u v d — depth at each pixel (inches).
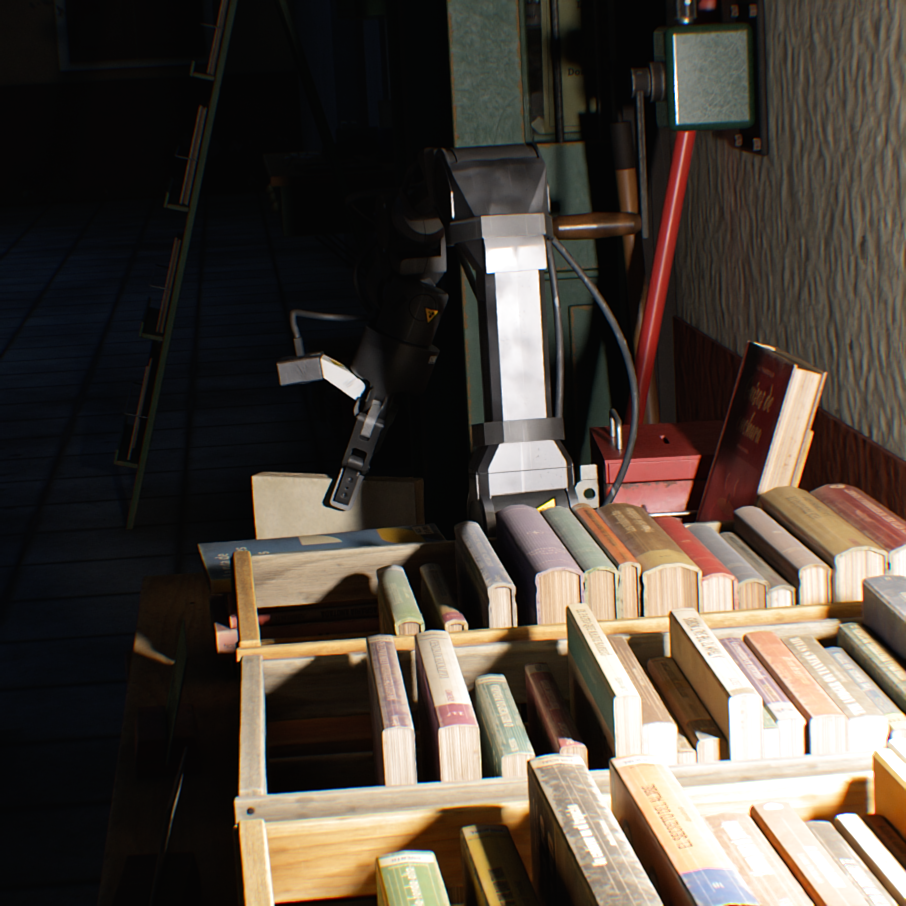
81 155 757.22
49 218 699.54
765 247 111.36
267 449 302.26
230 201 730.41
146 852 64.73
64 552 248.29
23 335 429.69
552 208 140.82
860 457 95.68
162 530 256.70
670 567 68.07
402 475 280.62
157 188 761.21
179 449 305.47
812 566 68.84
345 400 286.52
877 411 93.60
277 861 51.28
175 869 59.92
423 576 74.52
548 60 140.56
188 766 71.24
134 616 219.69
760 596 69.15
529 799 50.20
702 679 58.64
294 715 64.74
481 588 69.55
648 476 89.38
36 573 239.26
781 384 81.07
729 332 120.88
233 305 459.26
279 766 64.95
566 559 69.04
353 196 89.52
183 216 681.69
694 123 109.37
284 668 64.50
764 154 109.30
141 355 395.40
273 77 758.79
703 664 58.34
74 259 568.96
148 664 83.88
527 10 174.76
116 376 372.83
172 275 256.23
